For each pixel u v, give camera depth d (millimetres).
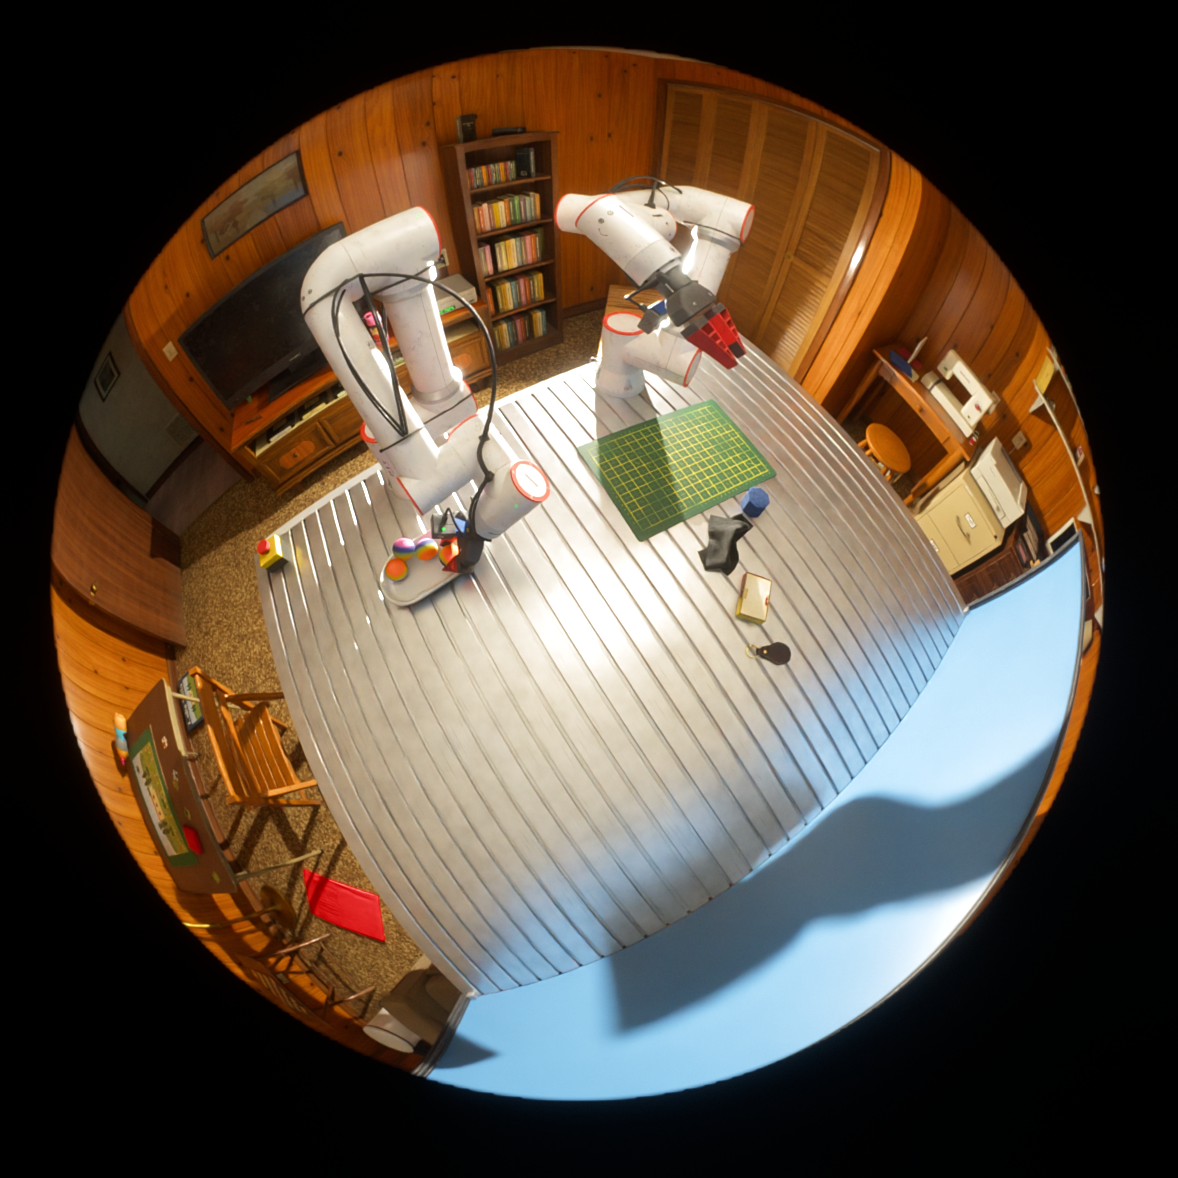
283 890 1082
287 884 1104
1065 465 574
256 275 854
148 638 1294
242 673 1513
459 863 610
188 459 2115
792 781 664
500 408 1006
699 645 776
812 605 804
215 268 717
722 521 866
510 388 2138
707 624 799
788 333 1649
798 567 838
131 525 1201
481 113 766
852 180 611
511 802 664
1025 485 965
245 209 533
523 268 1675
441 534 665
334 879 1167
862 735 688
